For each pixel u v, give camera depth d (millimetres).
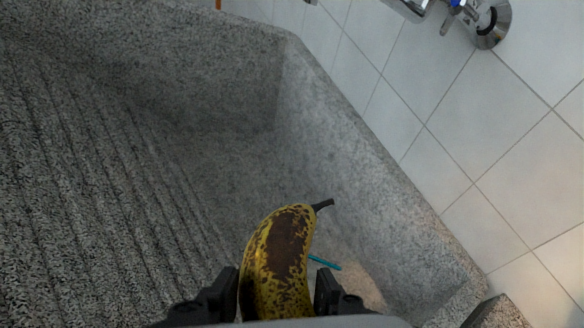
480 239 457
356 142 542
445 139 443
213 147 655
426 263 511
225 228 520
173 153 527
